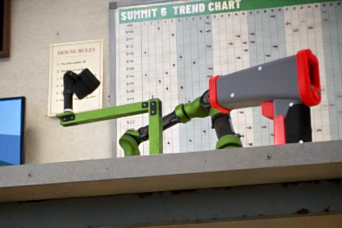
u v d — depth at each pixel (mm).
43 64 3517
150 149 2591
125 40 3461
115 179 1063
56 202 1152
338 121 3218
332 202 1086
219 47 3381
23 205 1159
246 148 1041
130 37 3461
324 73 3276
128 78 3416
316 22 3336
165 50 3419
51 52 3523
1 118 3339
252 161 1035
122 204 1135
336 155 1019
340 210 1083
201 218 1111
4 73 3538
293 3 3374
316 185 1096
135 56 3435
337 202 1085
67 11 3561
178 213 1118
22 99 3345
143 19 3471
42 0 3596
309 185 1097
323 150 1023
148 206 1128
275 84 1209
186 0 3459
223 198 1113
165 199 1126
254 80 1230
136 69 3420
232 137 2576
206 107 2711
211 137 3290
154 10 3473
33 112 3469
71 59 3499
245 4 3409
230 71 3346
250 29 3377
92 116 2700
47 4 3587
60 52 3516
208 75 3358
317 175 1080
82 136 3404
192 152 1052
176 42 3419
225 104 1260
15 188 1106
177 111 2781
